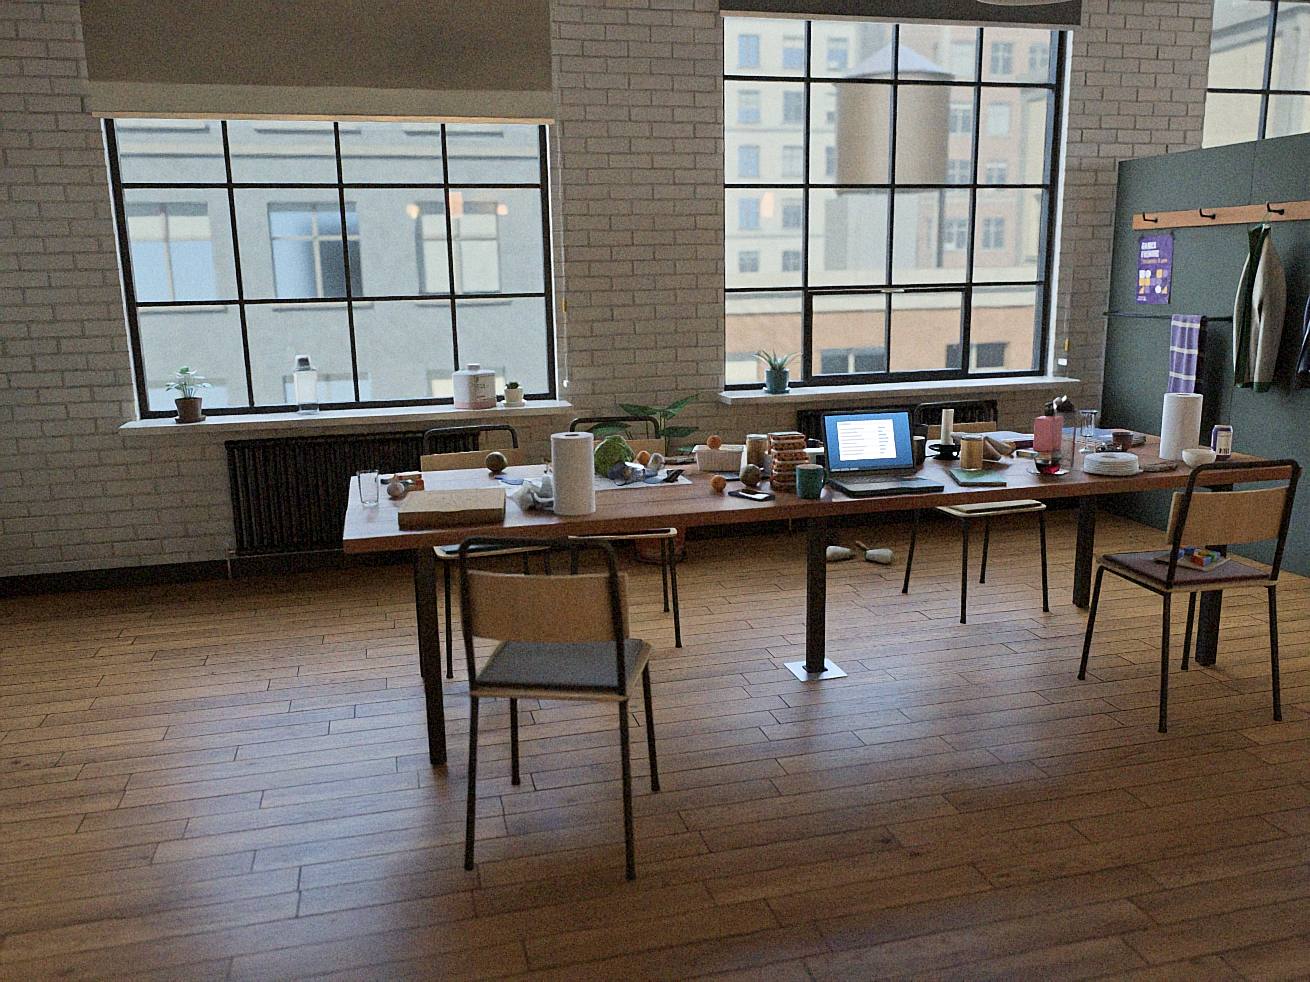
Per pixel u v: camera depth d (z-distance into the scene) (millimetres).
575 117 5184
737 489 3444
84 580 5034
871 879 2551
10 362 4785
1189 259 5460
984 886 2513
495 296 5347
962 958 2254
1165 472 3588
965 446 3652
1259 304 4868
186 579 5148
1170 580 3267
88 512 4999
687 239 5441
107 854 2726
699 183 5401
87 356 4866
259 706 3648
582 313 5385
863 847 2692
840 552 5289
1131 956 2250
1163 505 5769
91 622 4579
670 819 2847
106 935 2389
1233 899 2444
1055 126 5910
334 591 4961
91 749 3338
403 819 2873
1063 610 4495
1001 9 5587
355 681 3857
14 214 4673
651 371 5534
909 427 3583
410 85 4945
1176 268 5553
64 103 4636
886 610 4538
